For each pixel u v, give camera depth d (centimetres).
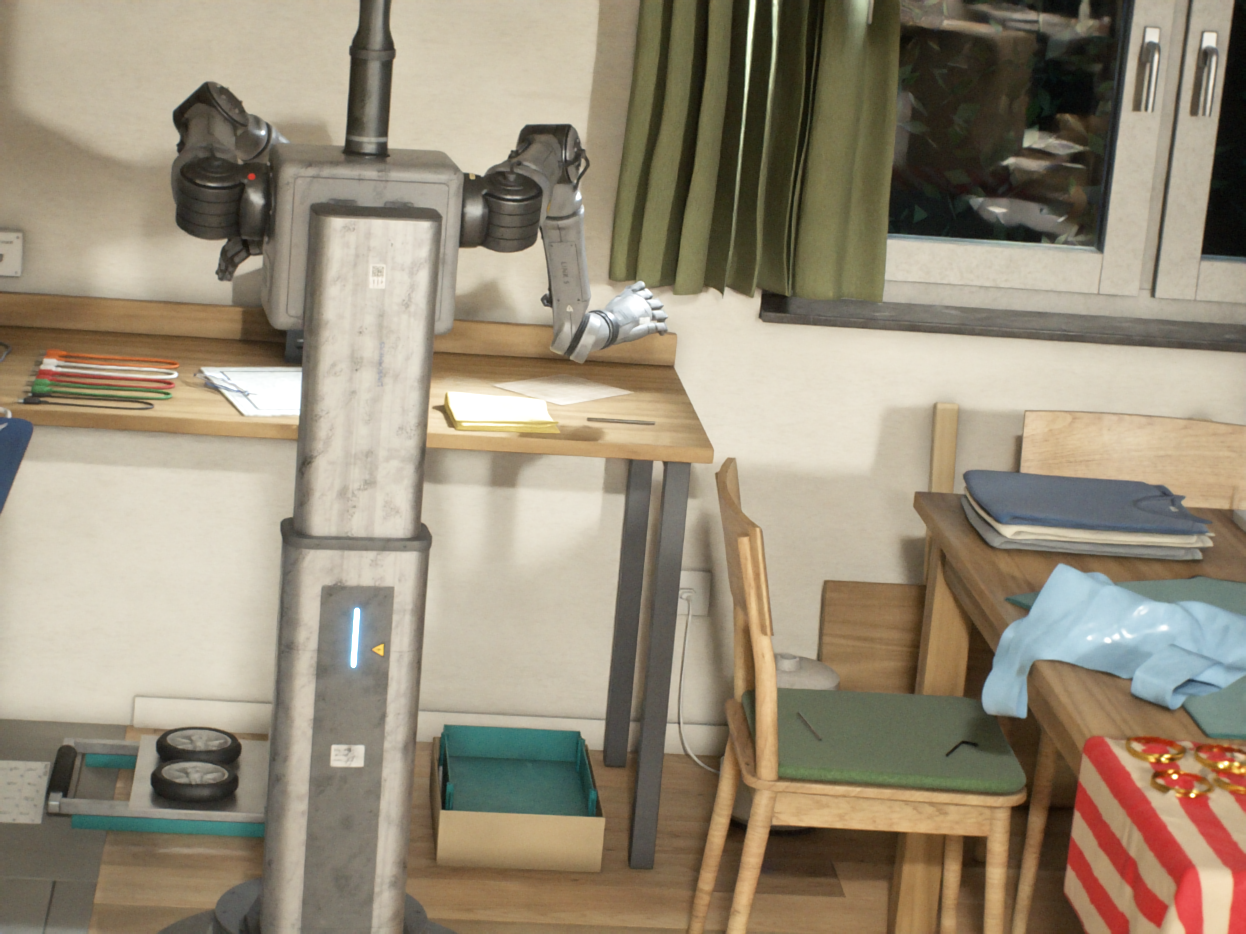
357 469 419.5
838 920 501.9
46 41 531.8
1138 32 561.0
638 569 555.4
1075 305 575.4
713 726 573.8
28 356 518.6
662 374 545.2
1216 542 466.3
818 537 567.2
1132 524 451.4
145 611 559.9
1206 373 565.4
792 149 529.5
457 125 541.8
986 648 558.8
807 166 530.0
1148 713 382.0
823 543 567.6
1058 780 560.8
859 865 526.6
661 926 493.5
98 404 489.7
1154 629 401.8
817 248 531.8
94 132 536.6
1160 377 564.8
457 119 541.5
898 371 560.3
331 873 432.6
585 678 570.5
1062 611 403.7
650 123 530.0
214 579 559.5
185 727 542.4
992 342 560.4
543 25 538.5
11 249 537.1
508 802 523.3
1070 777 561.0
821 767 439.1
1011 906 513.8
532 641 567.7
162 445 552.2
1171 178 568.6
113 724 565.0
